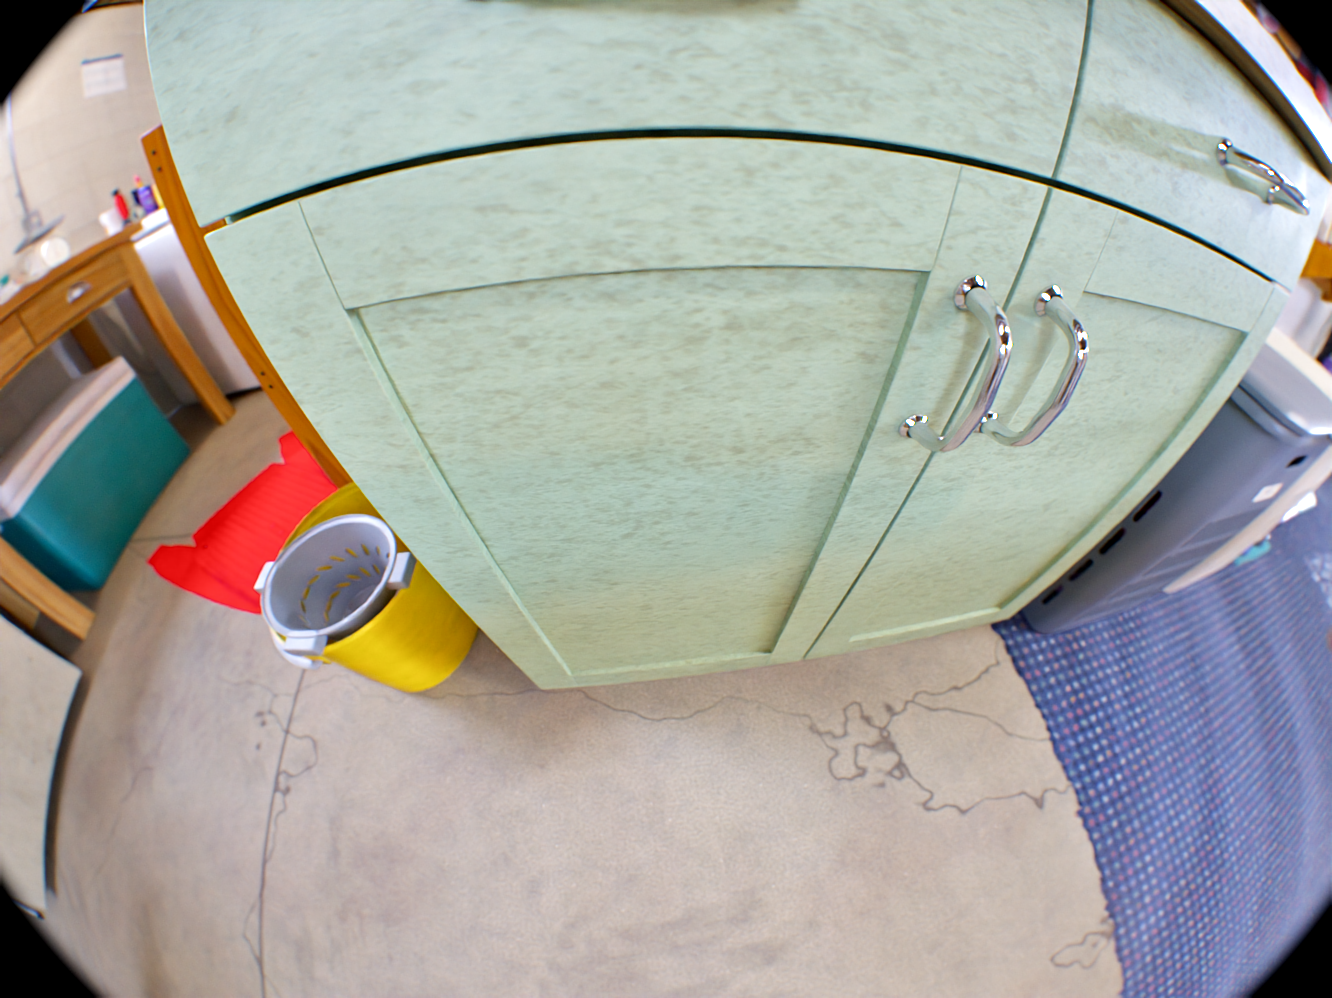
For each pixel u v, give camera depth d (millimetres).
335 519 576
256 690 636
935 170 145
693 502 309
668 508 311
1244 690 523
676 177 145
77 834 296
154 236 851
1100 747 536
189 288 1036
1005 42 97
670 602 428
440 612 620
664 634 491
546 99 117
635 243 164
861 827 516
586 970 385
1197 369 250
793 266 185
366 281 156
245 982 253
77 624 619
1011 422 281
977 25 94
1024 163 138
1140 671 618
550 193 144
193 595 773
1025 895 400
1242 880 246
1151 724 540
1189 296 188
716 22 101
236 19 59
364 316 175
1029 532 422
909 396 243
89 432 740
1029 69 104
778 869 484
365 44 87
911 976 349
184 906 311
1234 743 455
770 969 384
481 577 341
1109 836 425
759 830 524
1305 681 469
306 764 555
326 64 88
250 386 1398
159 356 1177
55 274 486
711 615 464
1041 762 543
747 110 127
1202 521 388
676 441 262
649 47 107
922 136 134
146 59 598
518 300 183
